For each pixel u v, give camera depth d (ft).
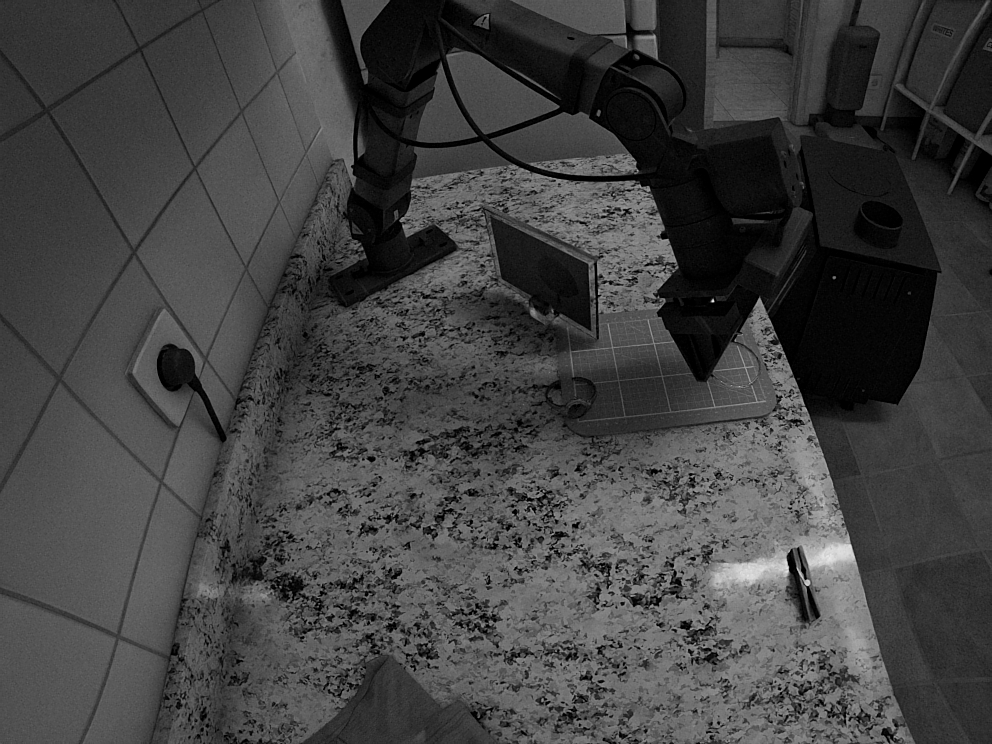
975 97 6.412
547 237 1.961
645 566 1.578
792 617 1.377
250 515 1.851
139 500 1.355
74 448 1.129
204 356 1.784
